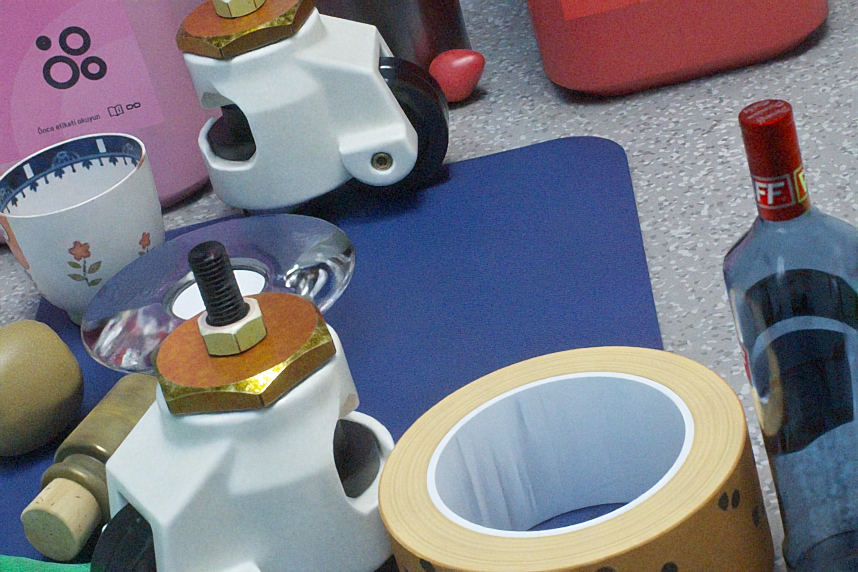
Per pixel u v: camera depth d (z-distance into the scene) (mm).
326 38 898
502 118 969
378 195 930
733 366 754
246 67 876
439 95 915
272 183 896
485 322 818
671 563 605
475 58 980
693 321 786
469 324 820
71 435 760
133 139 894
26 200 907
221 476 644
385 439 687
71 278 869
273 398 639
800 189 577
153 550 655
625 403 675
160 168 962
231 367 646
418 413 776
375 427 694
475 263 858
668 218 854
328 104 890
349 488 673
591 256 839
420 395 786
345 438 687
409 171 895
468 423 672
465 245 873
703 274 812
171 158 962
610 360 680
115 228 863
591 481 697
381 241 894
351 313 850
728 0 927
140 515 665
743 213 843
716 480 613
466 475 675
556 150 923
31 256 868
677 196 868
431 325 826
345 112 892
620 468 691
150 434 670
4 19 923
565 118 953
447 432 669
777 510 679
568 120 951
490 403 676
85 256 863
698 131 911
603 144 917
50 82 939
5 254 984
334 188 904
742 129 571
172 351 664
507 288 835
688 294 802
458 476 671
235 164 907
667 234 844
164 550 645
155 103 945
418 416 775
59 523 732
